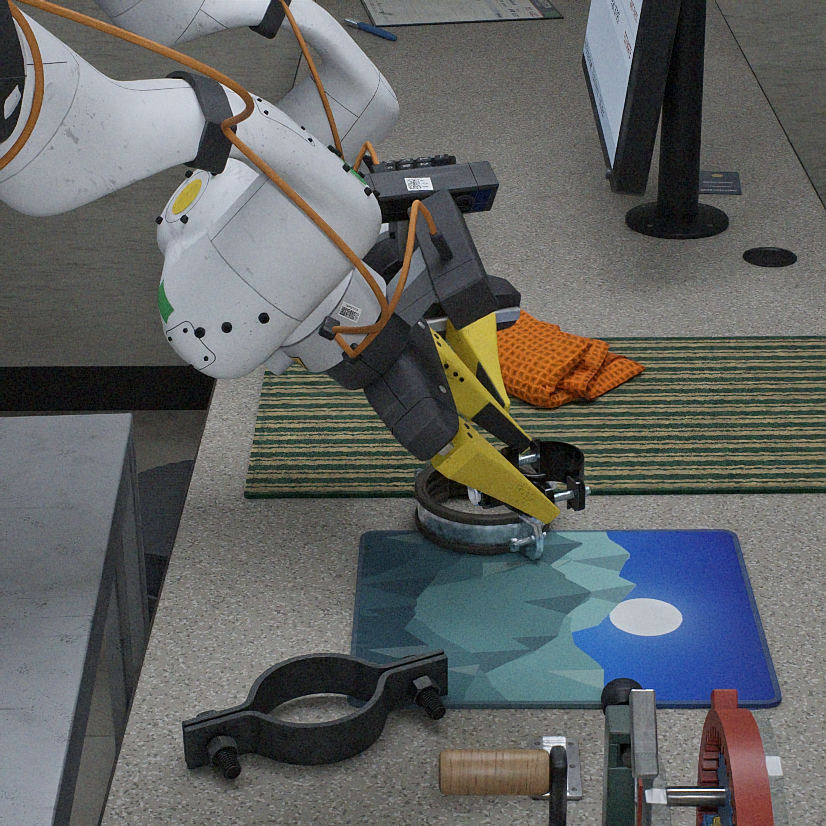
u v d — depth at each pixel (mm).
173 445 3894
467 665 1409
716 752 1032
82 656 1444
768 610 1480
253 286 1078
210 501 1653
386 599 1495
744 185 2388
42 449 1761
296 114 1485
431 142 2563
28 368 4009
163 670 1415
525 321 1857
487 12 3192
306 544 1583
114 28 874
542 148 2534
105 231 3885
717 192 2362
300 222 1069
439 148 2539
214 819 1255
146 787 1287
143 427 3972
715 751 1026
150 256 3905
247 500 1654
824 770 1294
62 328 3975
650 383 1850
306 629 1464
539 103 2721
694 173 2228
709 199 2342
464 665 1409
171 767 1307
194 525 1615
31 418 1821
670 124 2204
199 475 1697
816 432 1749
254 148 1025
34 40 900
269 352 1110
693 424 1767
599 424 1770
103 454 1750
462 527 1551
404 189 1423
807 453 1711
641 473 1680
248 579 1533
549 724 1347
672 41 1930
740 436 1744
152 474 3017
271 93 3759
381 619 1468
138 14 1421
